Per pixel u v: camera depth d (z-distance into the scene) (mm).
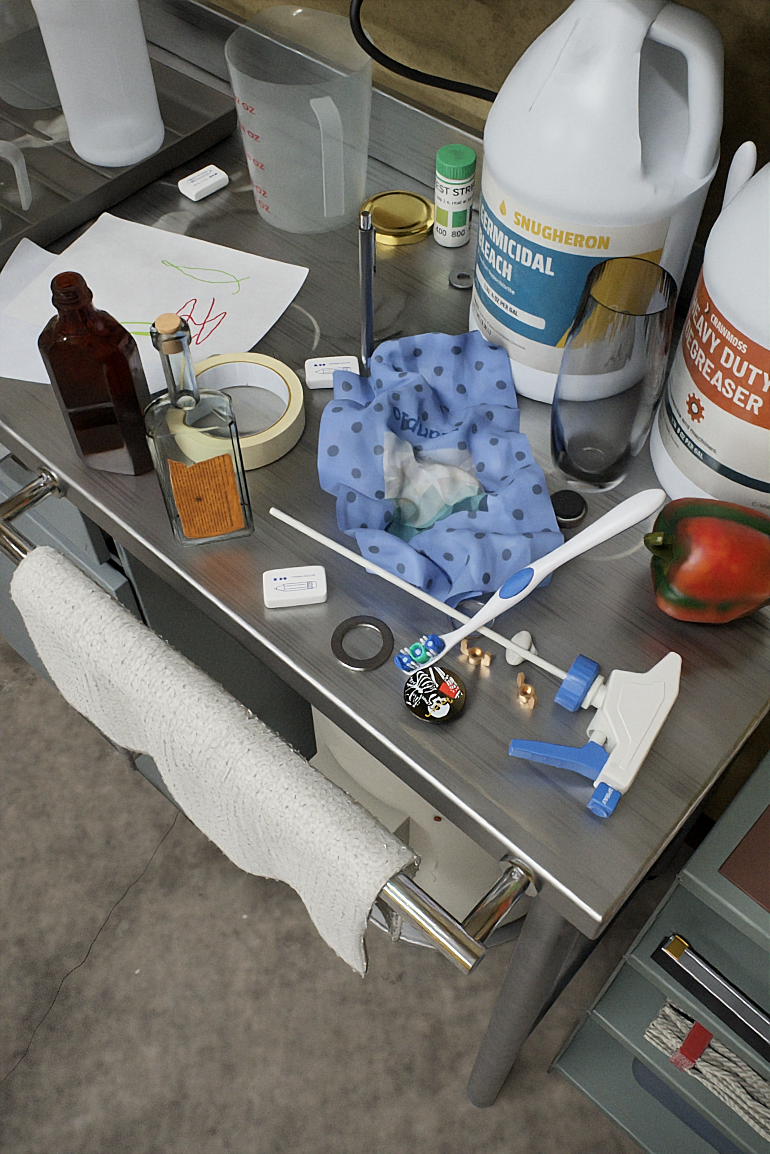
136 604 962
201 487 641
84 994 1353
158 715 629
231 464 631
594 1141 1249
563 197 621
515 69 638
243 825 639
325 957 1379
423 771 591
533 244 658
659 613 655
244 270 856
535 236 653
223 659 1146
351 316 827
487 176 669
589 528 590
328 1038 1319
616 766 565
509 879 563
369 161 957
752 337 567
